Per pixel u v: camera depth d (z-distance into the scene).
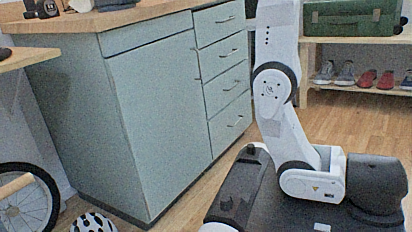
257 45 0.887
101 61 0.935
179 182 1.318
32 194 1.345
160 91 1.134
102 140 1.141
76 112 1.163
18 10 1.213
